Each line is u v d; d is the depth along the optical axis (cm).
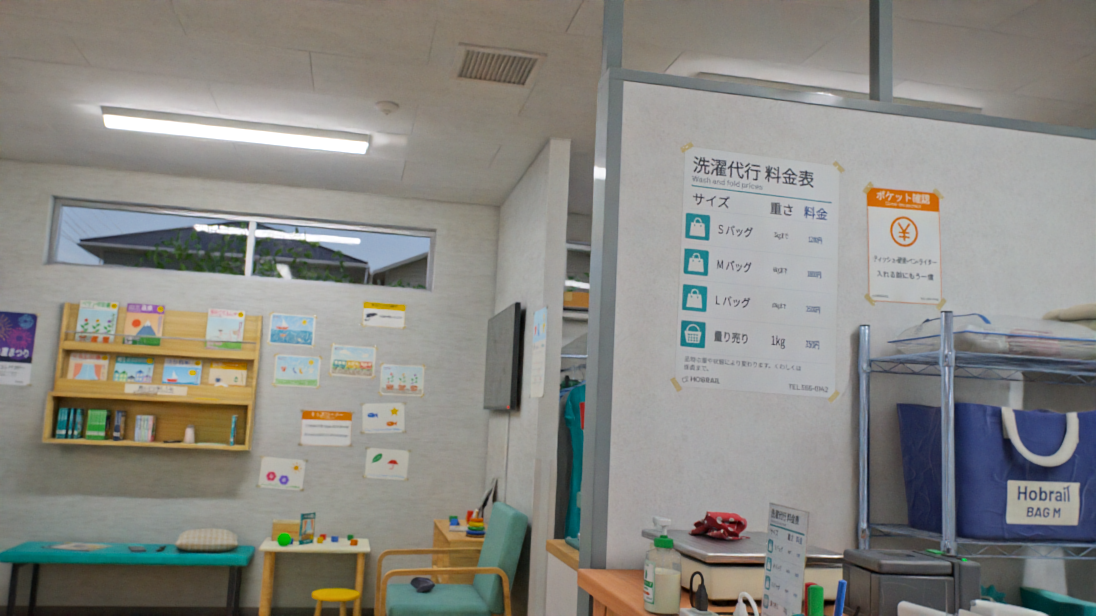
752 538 190.2
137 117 426.0
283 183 549.6
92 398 518.2
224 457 530.0
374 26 320.2
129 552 478.7
